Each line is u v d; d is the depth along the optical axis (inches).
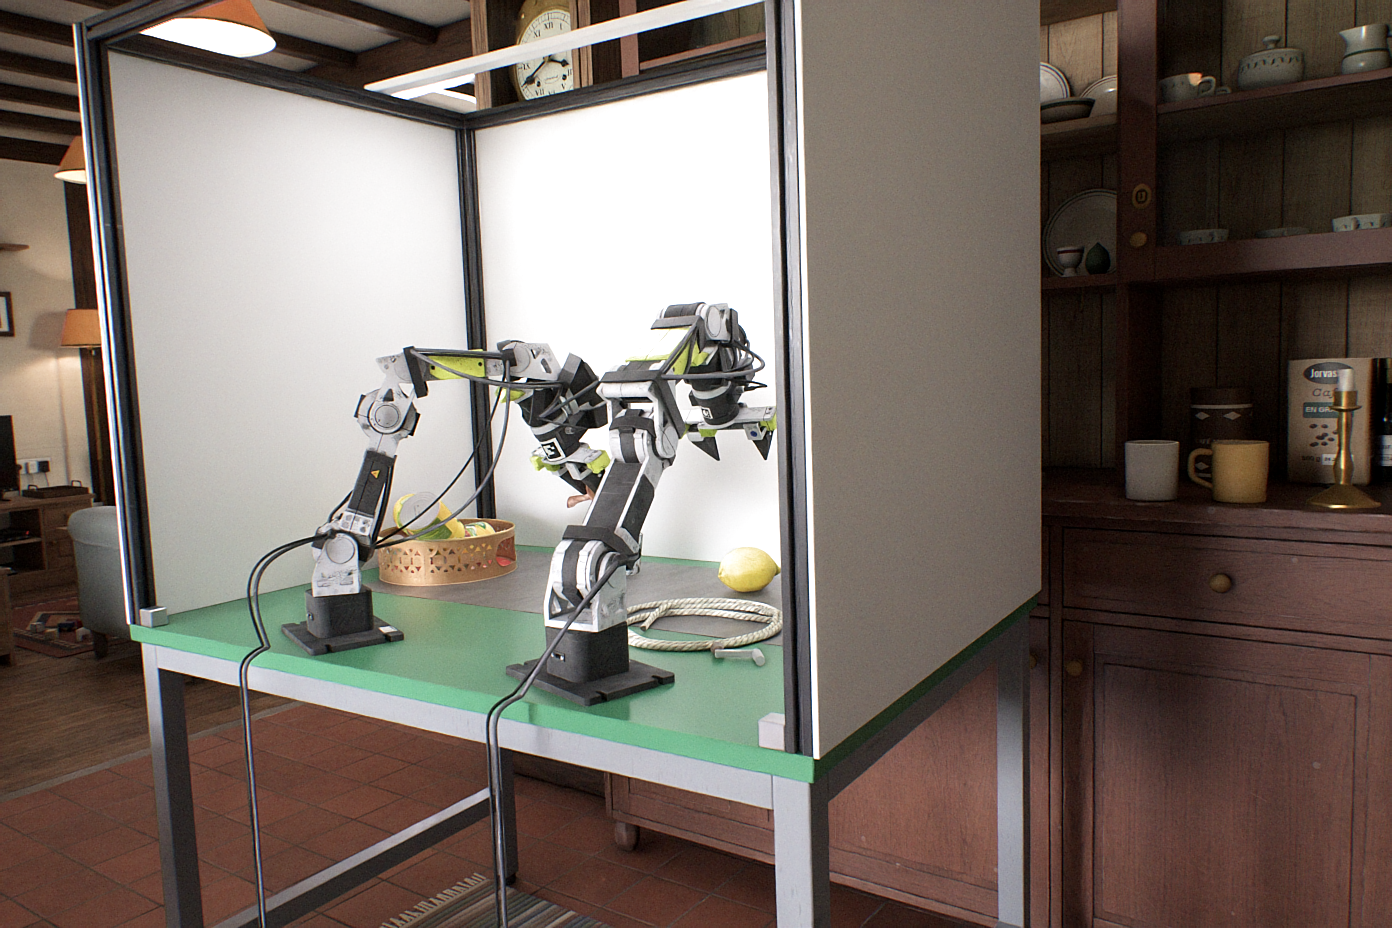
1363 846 61.08
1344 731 60.92
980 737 73.99
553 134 81.07
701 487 76.92
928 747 76.40
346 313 76.52
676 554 78.77
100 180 60.38
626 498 50.37
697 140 74.08
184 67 65.37
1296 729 62.36
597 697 45.30
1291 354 76.59
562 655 47.79
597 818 102.62
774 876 89.82
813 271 36.85
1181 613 65.37
